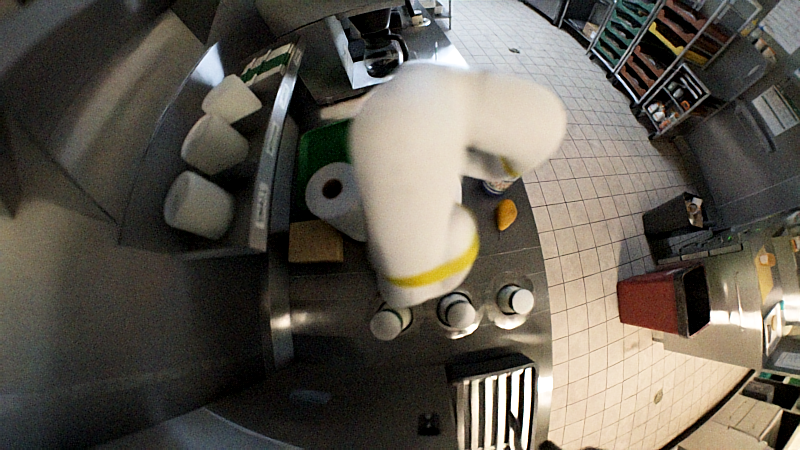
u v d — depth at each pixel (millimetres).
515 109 128
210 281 375
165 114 252
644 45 805
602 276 1084
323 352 546
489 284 506
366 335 538
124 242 181
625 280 960
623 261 1050
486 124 145
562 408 883
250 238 248
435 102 104
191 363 266
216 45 338
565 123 1465
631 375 757
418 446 180
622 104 1343
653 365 693
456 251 200
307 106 841
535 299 464
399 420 248
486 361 441
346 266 603
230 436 165
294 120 766
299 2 370
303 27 454
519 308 403
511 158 174
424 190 121
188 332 285
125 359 147
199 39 298
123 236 181
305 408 284
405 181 115
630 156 1210
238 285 459
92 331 112
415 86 108
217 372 317
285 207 672
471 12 2276
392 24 911
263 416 237
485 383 369
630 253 1042
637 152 1191
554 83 1605
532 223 520
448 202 143
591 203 1244
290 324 585
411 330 517
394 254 183
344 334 550
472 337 479
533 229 515
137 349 173
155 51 200
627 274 1012
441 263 204
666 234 817
